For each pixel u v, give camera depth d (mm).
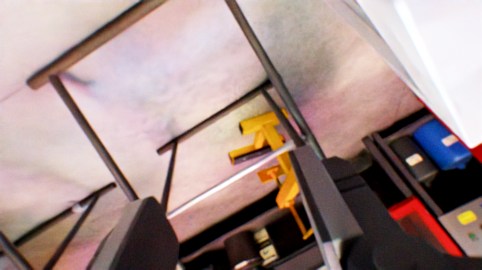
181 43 841
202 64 940
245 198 2224
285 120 816
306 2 913
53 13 638
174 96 1005
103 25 704
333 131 1878
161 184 1479
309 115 1551
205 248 2242
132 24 701
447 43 90
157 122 1078
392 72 1554
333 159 74
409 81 324
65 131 925
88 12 666
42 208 1212
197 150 1358
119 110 950
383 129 2287
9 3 592
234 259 2155
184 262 2324
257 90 1142
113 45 757
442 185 2368
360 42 1209
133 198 752
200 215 2107
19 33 643
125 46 774
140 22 737
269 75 695
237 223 2722
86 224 1488
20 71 711
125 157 1168
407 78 326
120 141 1076
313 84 1319
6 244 787
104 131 999
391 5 70
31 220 1250
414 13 70
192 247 2743
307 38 1051
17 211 1158
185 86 988
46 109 829
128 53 794
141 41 782
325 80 1334
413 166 2152
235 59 985
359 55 1285
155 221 81
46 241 1455
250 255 2146
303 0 901
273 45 1007
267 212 2184
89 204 1190
